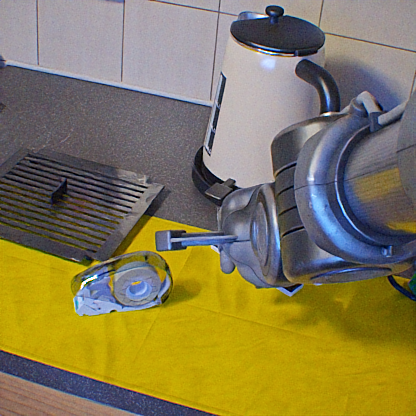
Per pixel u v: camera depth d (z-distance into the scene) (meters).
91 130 1.150
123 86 1.268
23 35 1.283
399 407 0.751
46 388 0.795
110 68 1.269
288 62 0.915
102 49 1.255
